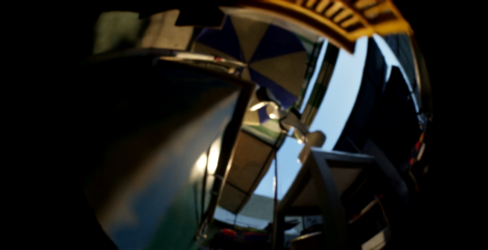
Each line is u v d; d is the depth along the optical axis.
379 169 0.255
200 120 0.123
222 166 0.440
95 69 0.098
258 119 1.816
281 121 0.938
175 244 0.107
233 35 1.526
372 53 1.404
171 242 0.092
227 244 1.130
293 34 1.277
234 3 0.153
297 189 0.374
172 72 0.240
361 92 1.703
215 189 0.508
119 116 0.060
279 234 0.345
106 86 0.079
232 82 0.313
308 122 1.794
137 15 0.391
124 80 0.119
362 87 1.667
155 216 0.057
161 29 0.813
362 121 2.074
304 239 0.654
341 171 0.368
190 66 0.323
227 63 1.753
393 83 1.633
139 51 0.185
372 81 1.722
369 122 2.168
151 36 0.739
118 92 0.085
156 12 0.160
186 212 0.164
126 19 0.300
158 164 0.064
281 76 1.641
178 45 1.250
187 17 0.334
